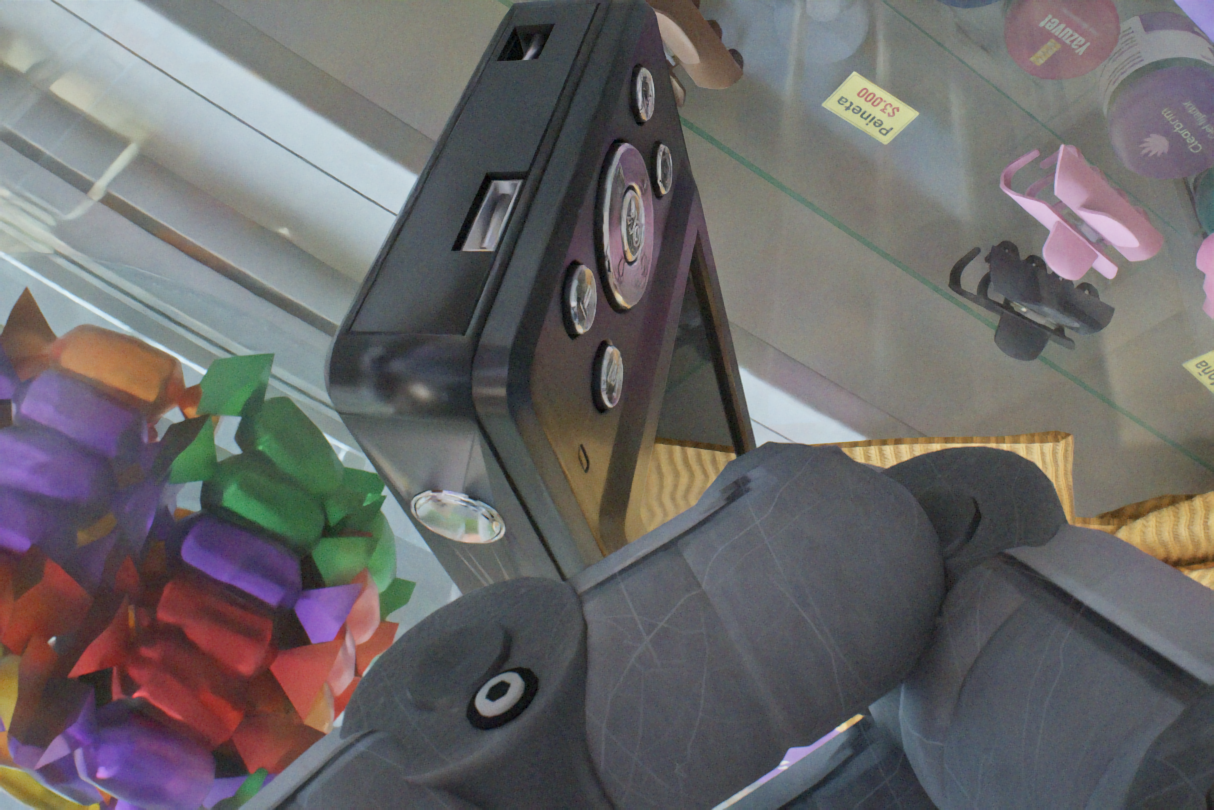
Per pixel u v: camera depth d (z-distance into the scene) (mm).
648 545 51
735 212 557
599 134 93
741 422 148
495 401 71
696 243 125
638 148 104
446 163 91
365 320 76
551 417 76
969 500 55
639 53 106
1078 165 457
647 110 105
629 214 96
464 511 79
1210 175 699
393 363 73
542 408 74
